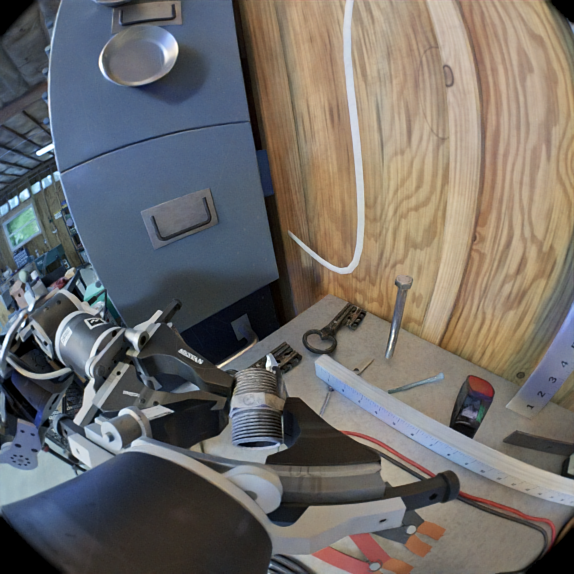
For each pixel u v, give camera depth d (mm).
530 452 97
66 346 108
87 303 172
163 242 287
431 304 291
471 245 246
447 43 108
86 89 132
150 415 82
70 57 85
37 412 93
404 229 367
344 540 102
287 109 410
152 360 141
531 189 166
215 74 237
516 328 245
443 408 201
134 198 241
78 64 101
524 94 107
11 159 1424
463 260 228
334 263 559
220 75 242
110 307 395
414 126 263
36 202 2925
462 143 168
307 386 273
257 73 333
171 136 242
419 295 397
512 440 120
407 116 262
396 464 160
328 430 85
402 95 246
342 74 294
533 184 160
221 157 302
